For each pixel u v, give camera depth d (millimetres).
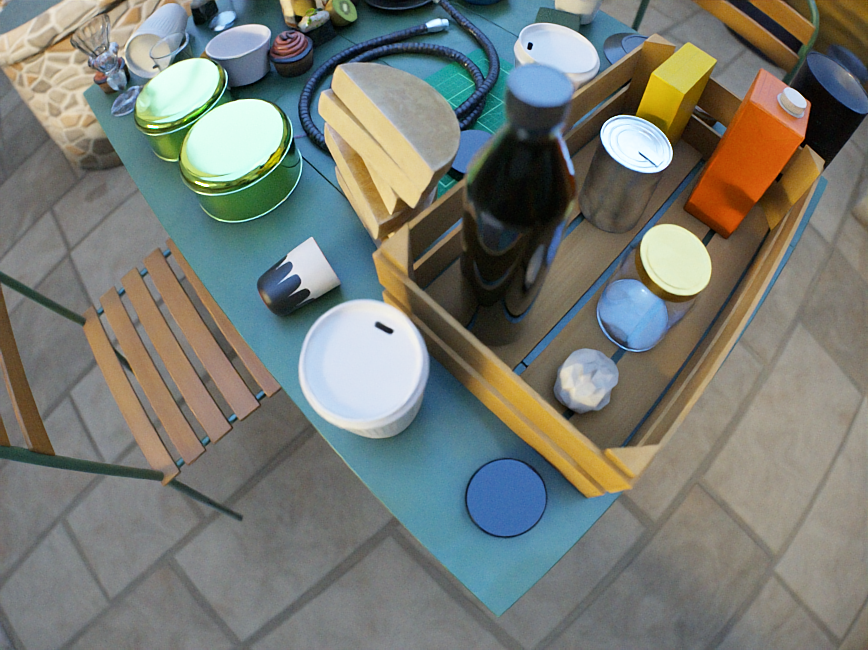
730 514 1105
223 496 1150
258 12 732
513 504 425
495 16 703
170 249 887
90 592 1025
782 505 1096
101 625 990
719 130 613
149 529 1109
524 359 493
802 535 1056
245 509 1139
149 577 1059
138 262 1409
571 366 443
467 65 631
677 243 395
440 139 404
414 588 1070
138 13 1140
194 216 566
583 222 544
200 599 1048
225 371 794
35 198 1549
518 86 235
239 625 1024
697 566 1056
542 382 477
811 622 948
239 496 1155
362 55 646
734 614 997
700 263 388
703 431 1190
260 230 554
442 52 648
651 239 396
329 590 1067
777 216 523
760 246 540
